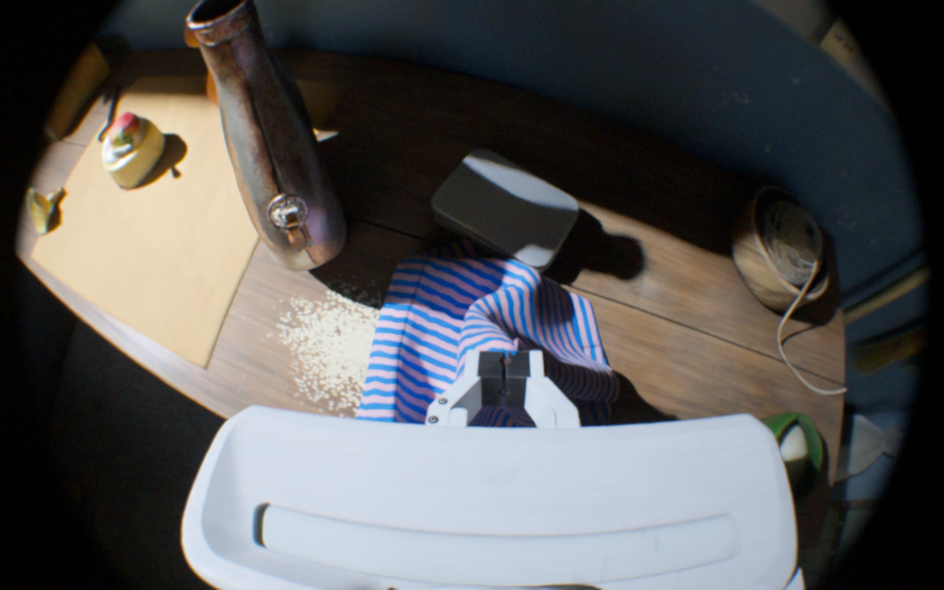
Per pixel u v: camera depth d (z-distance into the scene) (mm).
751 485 96
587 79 351
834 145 270
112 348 1039
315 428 126
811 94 242
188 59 390
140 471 910
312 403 263
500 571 89
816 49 200
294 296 289
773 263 287
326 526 99
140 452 933
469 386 153
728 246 338
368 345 281
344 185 326
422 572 89
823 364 303
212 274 289
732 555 81
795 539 76
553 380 207
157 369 256
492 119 364
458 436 124
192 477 940
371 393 244
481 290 287
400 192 327
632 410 278
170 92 365
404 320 266
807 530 240
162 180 318
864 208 306
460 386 153
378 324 268
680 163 368
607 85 349
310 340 279
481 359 166
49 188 307
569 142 361
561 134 364
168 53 398
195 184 318
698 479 102
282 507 102
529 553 93
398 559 92
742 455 106
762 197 321
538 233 297
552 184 341
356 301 291
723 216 350
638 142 371
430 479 111
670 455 111
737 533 85
